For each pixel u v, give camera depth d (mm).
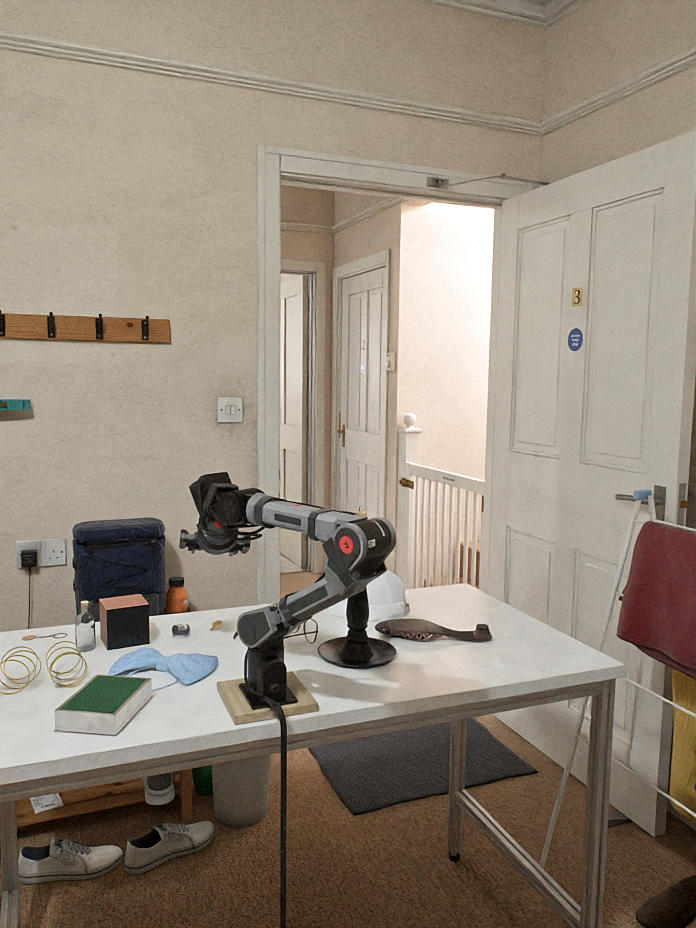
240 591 2608
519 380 2775
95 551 2172
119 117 2289
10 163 2190
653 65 2346
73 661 1468
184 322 2432
